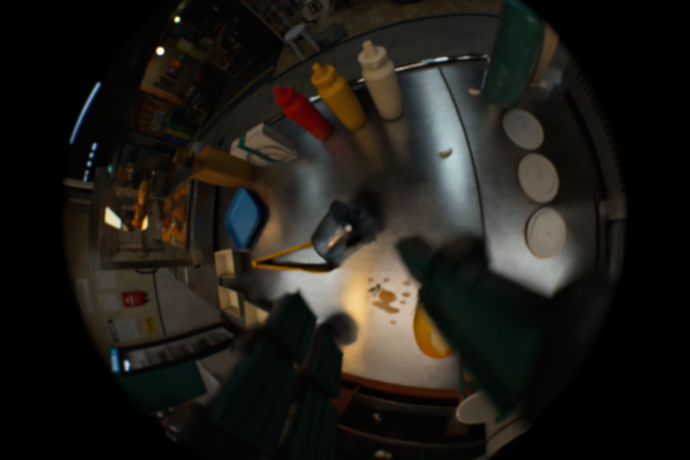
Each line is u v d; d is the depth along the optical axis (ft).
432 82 0.953
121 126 8.082
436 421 2.247
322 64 5.625
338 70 5.189
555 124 0.536
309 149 1.384
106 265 0.708
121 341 2.138
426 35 3.711
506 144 0.732
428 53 3.703
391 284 0.994
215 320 6.617
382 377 0.928
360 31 4.973
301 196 1.371
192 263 1.706
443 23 3.385
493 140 0.772
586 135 0.378
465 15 2.913
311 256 1.276
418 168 0.981
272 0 3.804
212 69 12.134
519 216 0.689
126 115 7.341
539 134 0.591
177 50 7.614
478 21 2.719
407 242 0.200
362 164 1.153
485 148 0.796
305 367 0.176
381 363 0.950
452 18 3.193
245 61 8.756
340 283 1.148
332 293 1.169
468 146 0.848
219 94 11.536
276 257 1.447
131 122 8.588
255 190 1.676
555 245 0.540
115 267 0.809
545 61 0.346
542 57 0.335
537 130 0.601
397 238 1.007
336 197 1.222
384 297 1.002
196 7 2.789
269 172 1.596
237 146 1.244
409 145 1.014
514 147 0.707
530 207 0.657
